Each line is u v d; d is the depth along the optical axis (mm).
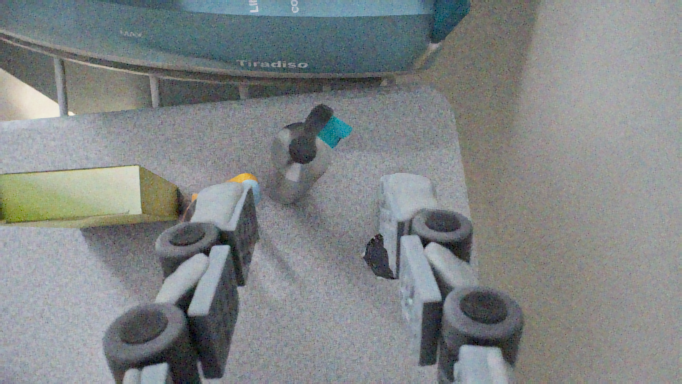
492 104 534
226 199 112
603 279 392
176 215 296
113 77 714
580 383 440
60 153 296
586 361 427
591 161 388
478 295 80
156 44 282
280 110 321
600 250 391
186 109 313
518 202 506
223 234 104
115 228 297
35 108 1138
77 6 257
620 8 338
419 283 85
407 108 336
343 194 322
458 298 80
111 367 73
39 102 1141
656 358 347
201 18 266
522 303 524
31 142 294
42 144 295
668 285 328
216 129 313
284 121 321
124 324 76
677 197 312
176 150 307
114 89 766
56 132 297
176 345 75
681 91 299
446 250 94
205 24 268
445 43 635
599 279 396
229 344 93
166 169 305
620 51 343
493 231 570
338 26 280
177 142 308
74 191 208
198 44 282
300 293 311
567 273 438
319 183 320
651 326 348
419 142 335
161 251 95
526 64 460
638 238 349
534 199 476
